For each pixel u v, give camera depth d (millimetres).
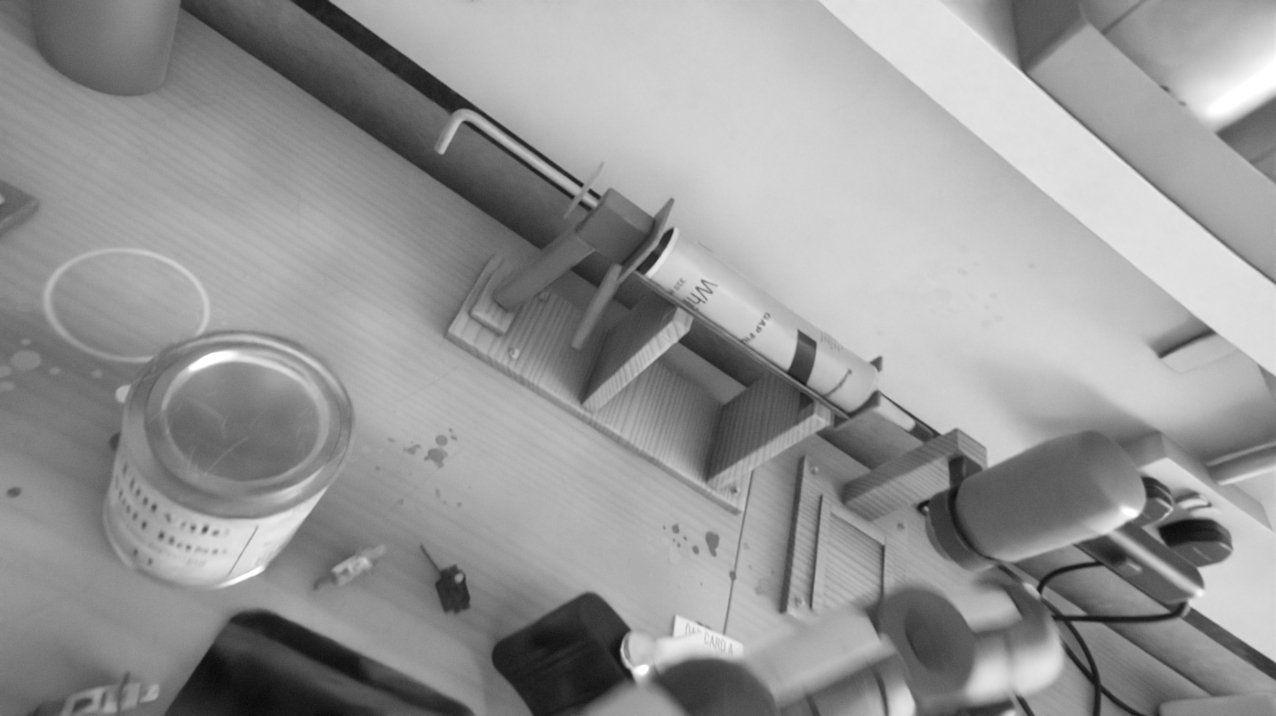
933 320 772
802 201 714
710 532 740
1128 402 785
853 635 159
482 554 608
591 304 678
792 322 639
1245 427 773
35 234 551
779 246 755
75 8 570
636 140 712
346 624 532
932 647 162
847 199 702
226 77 701
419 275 706
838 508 832
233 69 709
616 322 813
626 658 478
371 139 756
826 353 646
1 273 529
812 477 841
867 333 804
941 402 847
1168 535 837
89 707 436
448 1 666
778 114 661
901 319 781
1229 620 983
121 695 440
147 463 400
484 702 555
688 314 619
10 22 622
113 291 559
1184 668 1077
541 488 665
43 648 448
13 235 544
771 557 768
